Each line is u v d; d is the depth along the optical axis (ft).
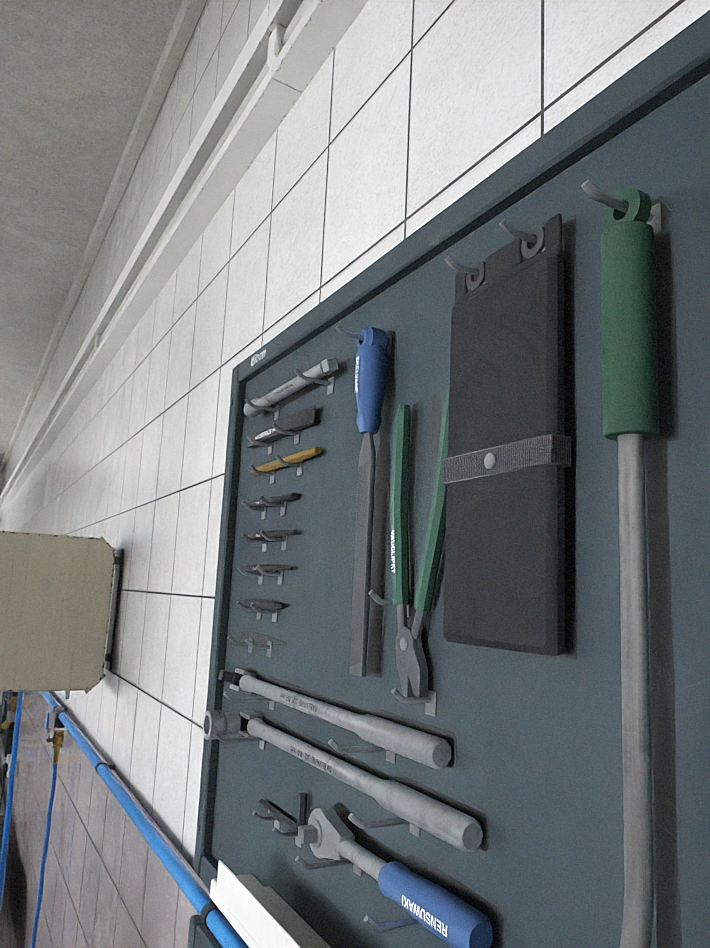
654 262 1.368
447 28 2.346
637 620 1.253
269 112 3.654
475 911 1.568
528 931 1.500
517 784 1.579
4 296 12.361
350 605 2.341
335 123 3.081
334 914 2.194
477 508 1.705
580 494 1.520
